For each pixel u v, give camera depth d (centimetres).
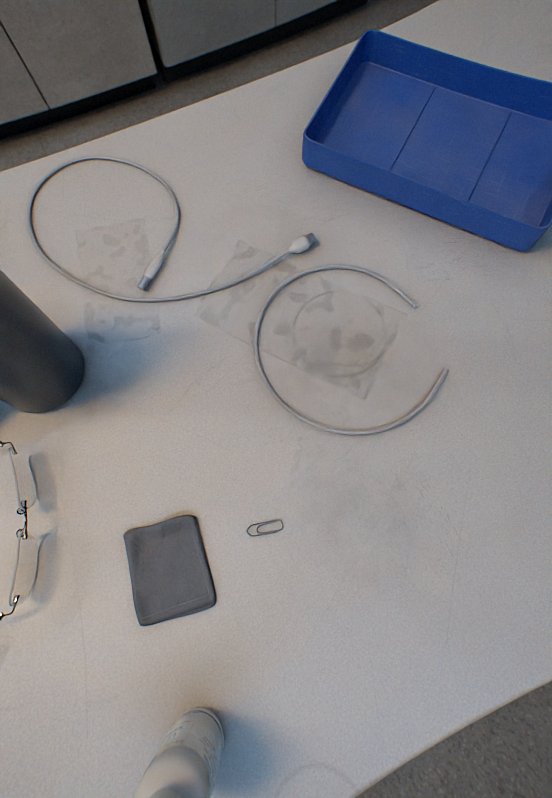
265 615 40.8
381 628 40.3
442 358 47.7
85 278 51.2
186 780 29.4
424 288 50.1
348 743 38.0
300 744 38.0
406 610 40.7
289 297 50.1
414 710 38.5
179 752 30.7
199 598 41.0
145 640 40.3
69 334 49.2
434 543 42.3
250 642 40.1
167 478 44.5
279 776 37.5
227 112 57.9
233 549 42.4
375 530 42.7
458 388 46.7
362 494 43.7
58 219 53.5
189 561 41.9
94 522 43.4
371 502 43.5
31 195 54.1
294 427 45.7
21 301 36.4
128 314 49.8
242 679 39.3
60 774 38.0
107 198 54.3
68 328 49.4
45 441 45.8
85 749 38.3
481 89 55.5
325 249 51.8
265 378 46.8
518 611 40.6
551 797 112.7
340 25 186.2
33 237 52.3
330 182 54.5
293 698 38.9
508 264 50.8
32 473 44.6
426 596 41.0
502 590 41.1
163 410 46.5
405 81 57.7
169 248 52.2
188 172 55.2
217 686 39.2
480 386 46.7
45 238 52.8
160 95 177.4
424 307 49.4
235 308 49.8
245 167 55.3
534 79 52.7
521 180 53.1
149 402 46.8
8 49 145.4
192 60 175.9
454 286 50.1
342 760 37.7
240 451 45.1
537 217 51.6
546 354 47.6
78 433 45.9
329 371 47.4
